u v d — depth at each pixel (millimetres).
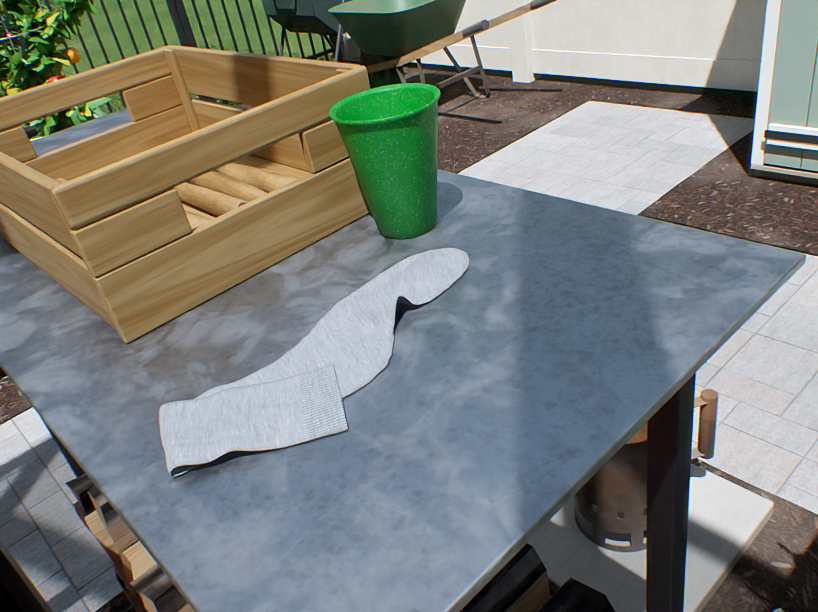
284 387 418
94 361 489
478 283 488
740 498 1483
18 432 2196
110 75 771
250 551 325
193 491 365
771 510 1462
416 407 389
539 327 432
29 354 513
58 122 2499
